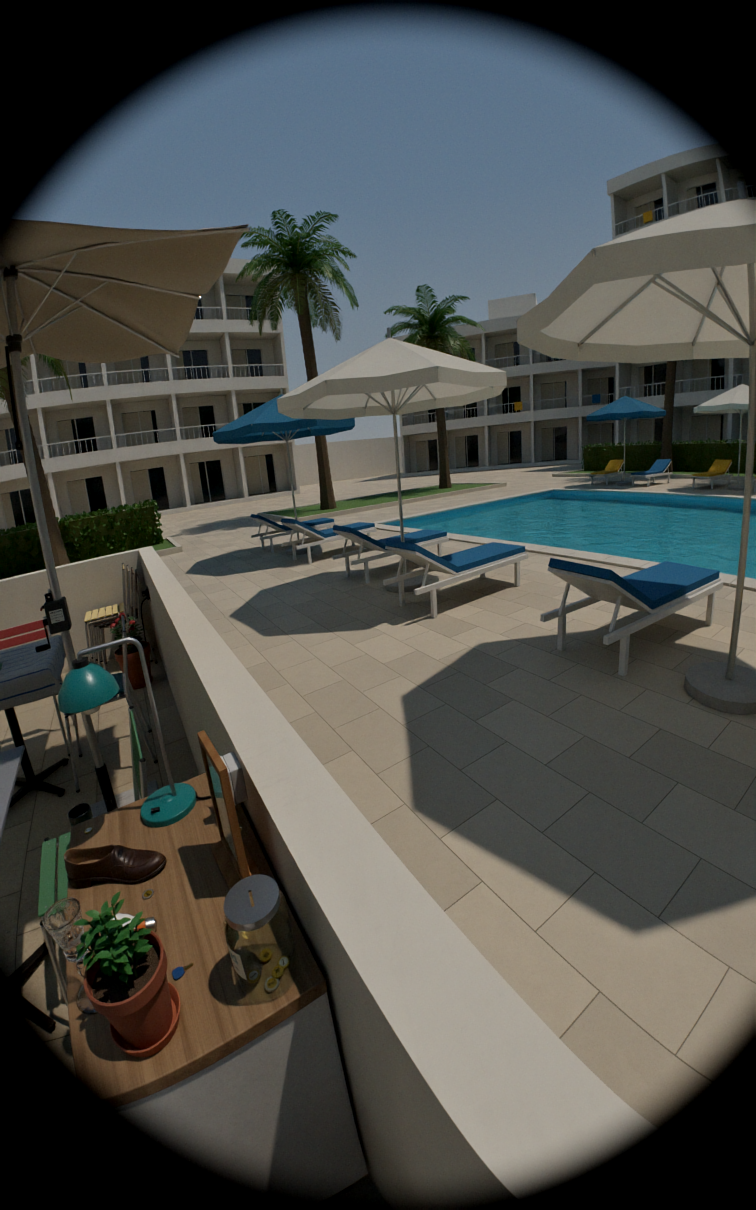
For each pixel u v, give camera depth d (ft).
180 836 3.473
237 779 3.521
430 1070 1.507
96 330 7.592
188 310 7.185
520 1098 1.381
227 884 2.984
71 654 6.668
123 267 5.496
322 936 2.340
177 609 7.691
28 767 8.548
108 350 8.180
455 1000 1.740
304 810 2.888
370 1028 1.940
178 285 5.904
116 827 3.587
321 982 2.364
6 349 5.525
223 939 2.627
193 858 3.254
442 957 1.921
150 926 2.626
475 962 1.882
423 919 2.107
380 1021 1.779
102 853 3.144
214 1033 2.108
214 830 3.520
